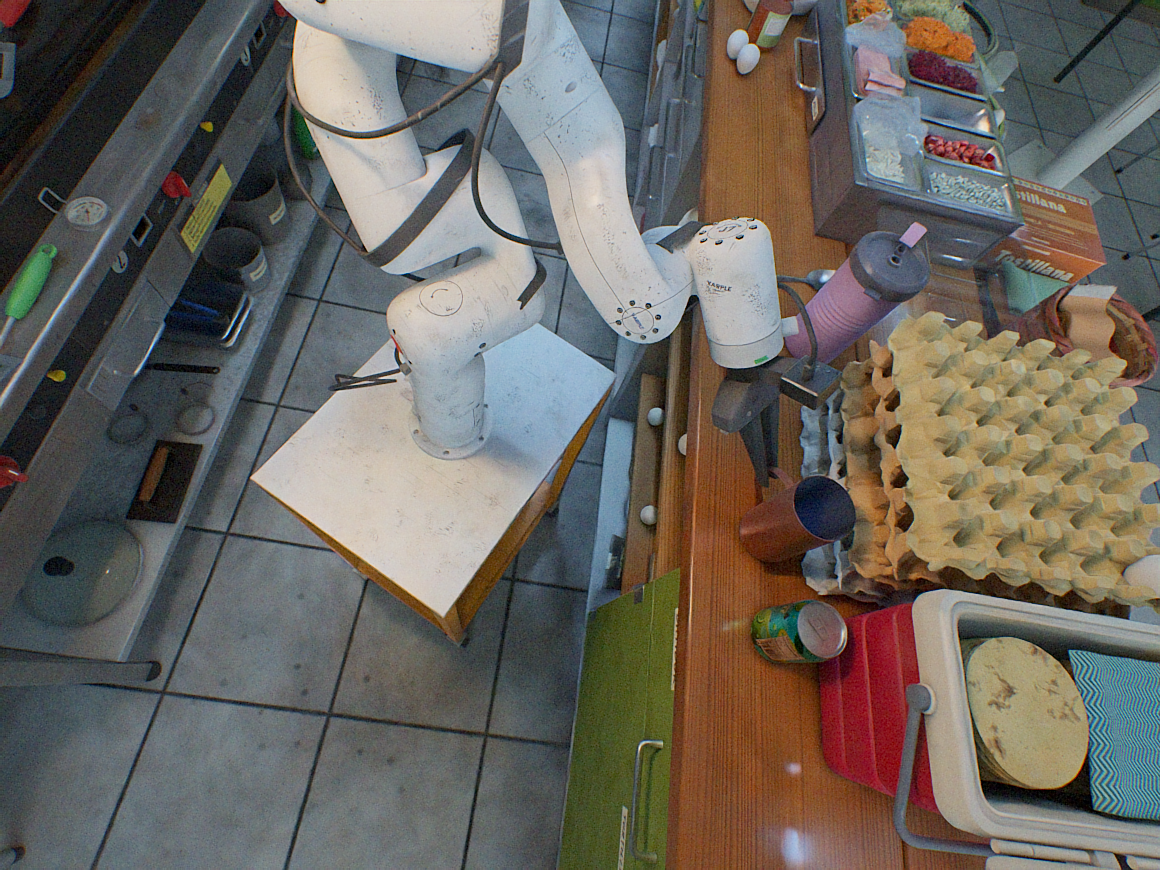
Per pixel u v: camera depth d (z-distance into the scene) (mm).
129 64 980
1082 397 652
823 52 1136
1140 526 601
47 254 833
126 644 1226
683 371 1212
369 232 517
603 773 1048
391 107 479
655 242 544
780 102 1167
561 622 1588
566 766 1449
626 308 507
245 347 1544
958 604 526
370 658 1471
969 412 626
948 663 499
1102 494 601
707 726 662
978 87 1092
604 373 925
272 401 1701
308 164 1833
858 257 727
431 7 369
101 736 1312
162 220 1069
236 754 1342
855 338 830
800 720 682
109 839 1243
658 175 1714
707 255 506
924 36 1089
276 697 1401
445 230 530
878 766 565
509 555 1422
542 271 601
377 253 523
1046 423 629
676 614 816
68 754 1289
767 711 680
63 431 928
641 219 2063
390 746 1401
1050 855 447
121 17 1024
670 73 2049
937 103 1065
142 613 1262
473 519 793
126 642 1227
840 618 626
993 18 3418
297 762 1356
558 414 881
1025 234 1154
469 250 2052
